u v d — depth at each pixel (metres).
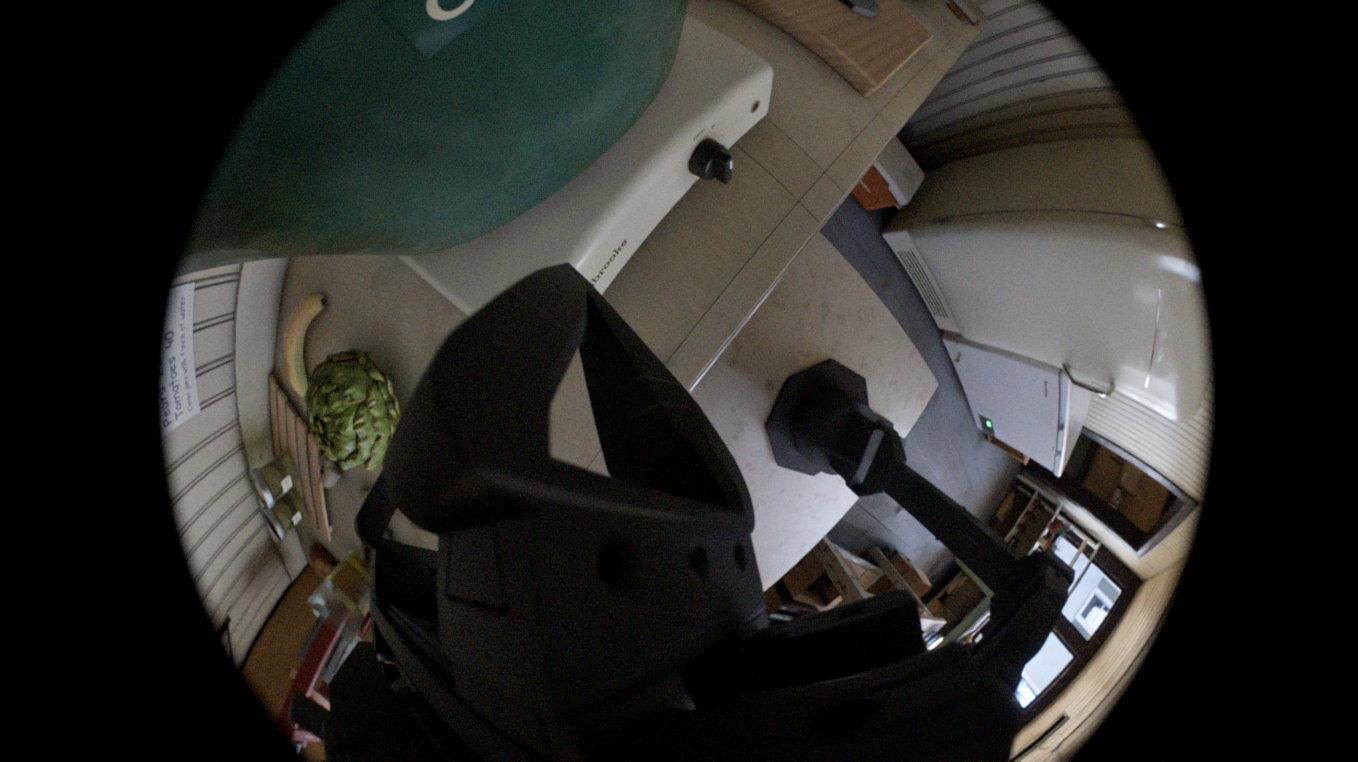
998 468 1.938
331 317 0.187
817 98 0.196
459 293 0.159
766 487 0.524
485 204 0.100
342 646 0.175
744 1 0.132
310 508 0.233
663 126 0.143
